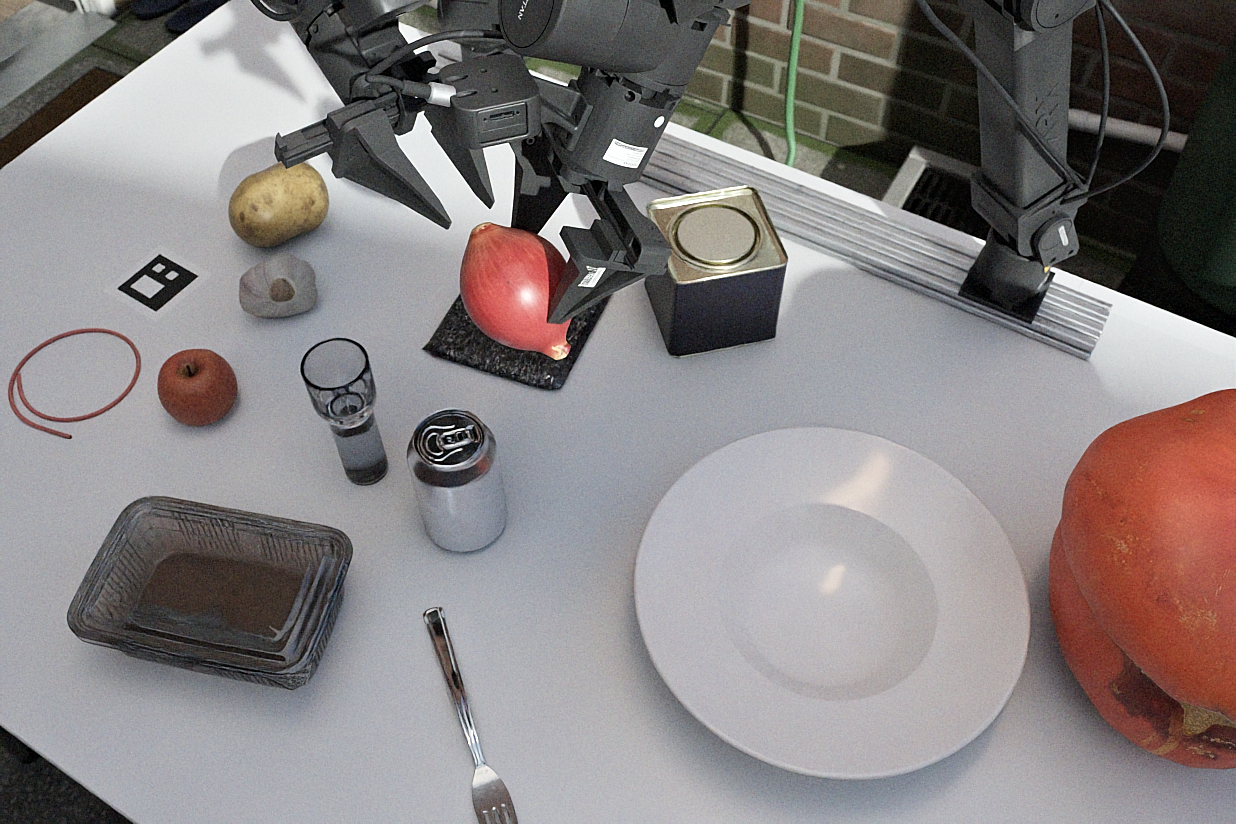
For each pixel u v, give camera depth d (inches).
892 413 38.19
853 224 42.57
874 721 29.69
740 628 32.21
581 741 31.31
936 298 41.24
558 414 38.14
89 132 47.06
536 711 31.83
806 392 38.73
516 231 27.57
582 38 21.92
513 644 33.07
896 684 30.50
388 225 43.62
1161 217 66.81
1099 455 28.89
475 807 30.05
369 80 22.37
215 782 30.54
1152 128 74.56
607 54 22.62
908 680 30.53
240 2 52.75
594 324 40.20
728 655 30.93
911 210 84.25
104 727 31.45
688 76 24.27
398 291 41.53
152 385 38.86
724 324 38.76
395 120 28.55
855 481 34.21
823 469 34.40
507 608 33.78
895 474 34.12
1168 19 70.29
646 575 31.76
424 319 40.70
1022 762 30.93
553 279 27.19
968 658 30.68
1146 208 80.62
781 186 43.81
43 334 40.27
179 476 36.59
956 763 30.92
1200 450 27.75
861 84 85.53
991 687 29.82
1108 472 28.19
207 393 36.34
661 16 22.60
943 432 37.72
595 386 38.86
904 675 30.77
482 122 23.29
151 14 101.02
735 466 34.19
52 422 37.89
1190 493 26.73
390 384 38.90
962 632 31.25
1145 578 26.40
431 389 38.77
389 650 32.94
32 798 59.08
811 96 88.56
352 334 40.27
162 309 40.98
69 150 46.36
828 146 90.85
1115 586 26.90
